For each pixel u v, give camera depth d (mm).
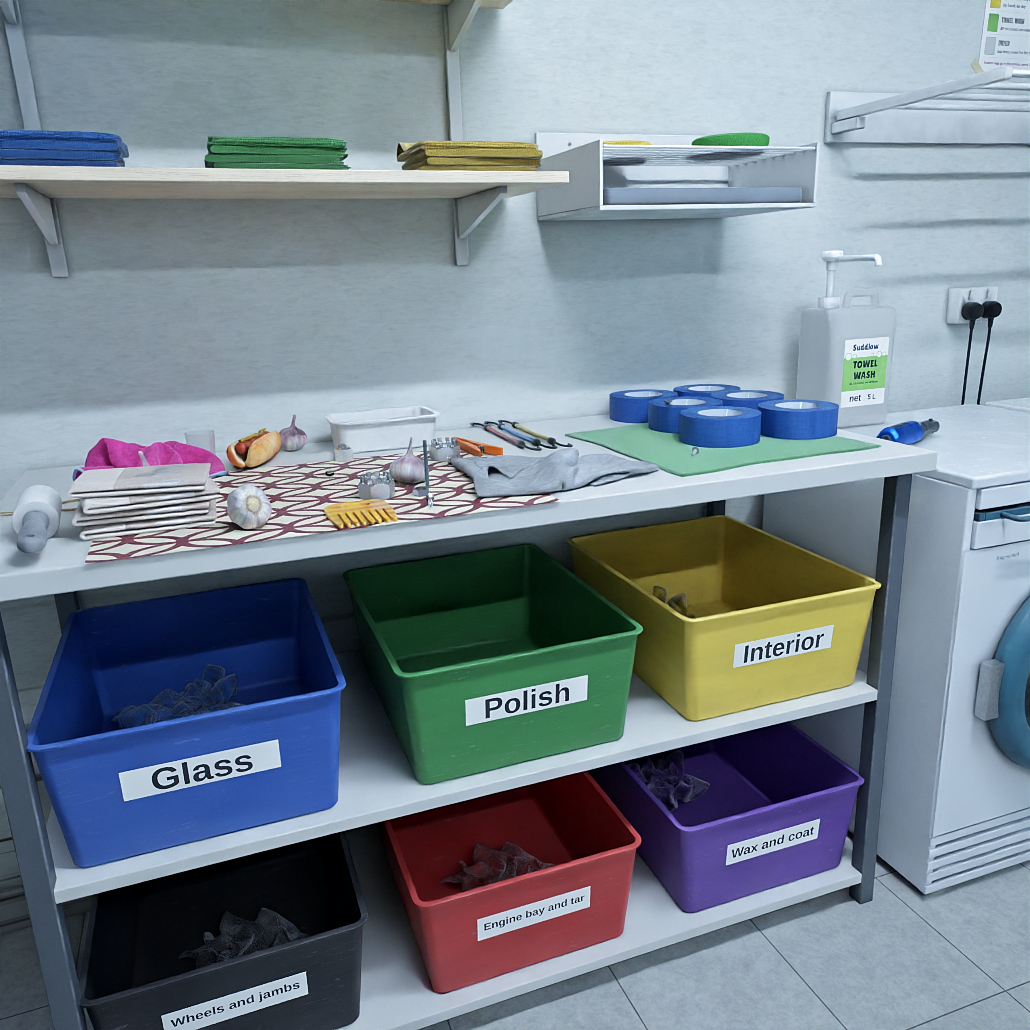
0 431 1476
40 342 1463
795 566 1712
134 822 1152
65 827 1122
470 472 1315
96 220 1447
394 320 1661
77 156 1194
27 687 1595
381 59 1539
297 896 1643
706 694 1444
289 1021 1316
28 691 1598
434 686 1247
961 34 1946
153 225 1478
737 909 1578
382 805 1263
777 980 1509
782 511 1928
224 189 1335
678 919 1558
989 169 2067
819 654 1507
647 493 1234
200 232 1506
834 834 1635
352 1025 1365
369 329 1649
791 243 1928
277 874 1705
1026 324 2232
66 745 1076
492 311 1725
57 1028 1160
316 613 1457
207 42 1440
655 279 1833
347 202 1578
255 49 1467
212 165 1288
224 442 1608
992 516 1471
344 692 1606
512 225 1696
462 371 1734
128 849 1162
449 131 1602
